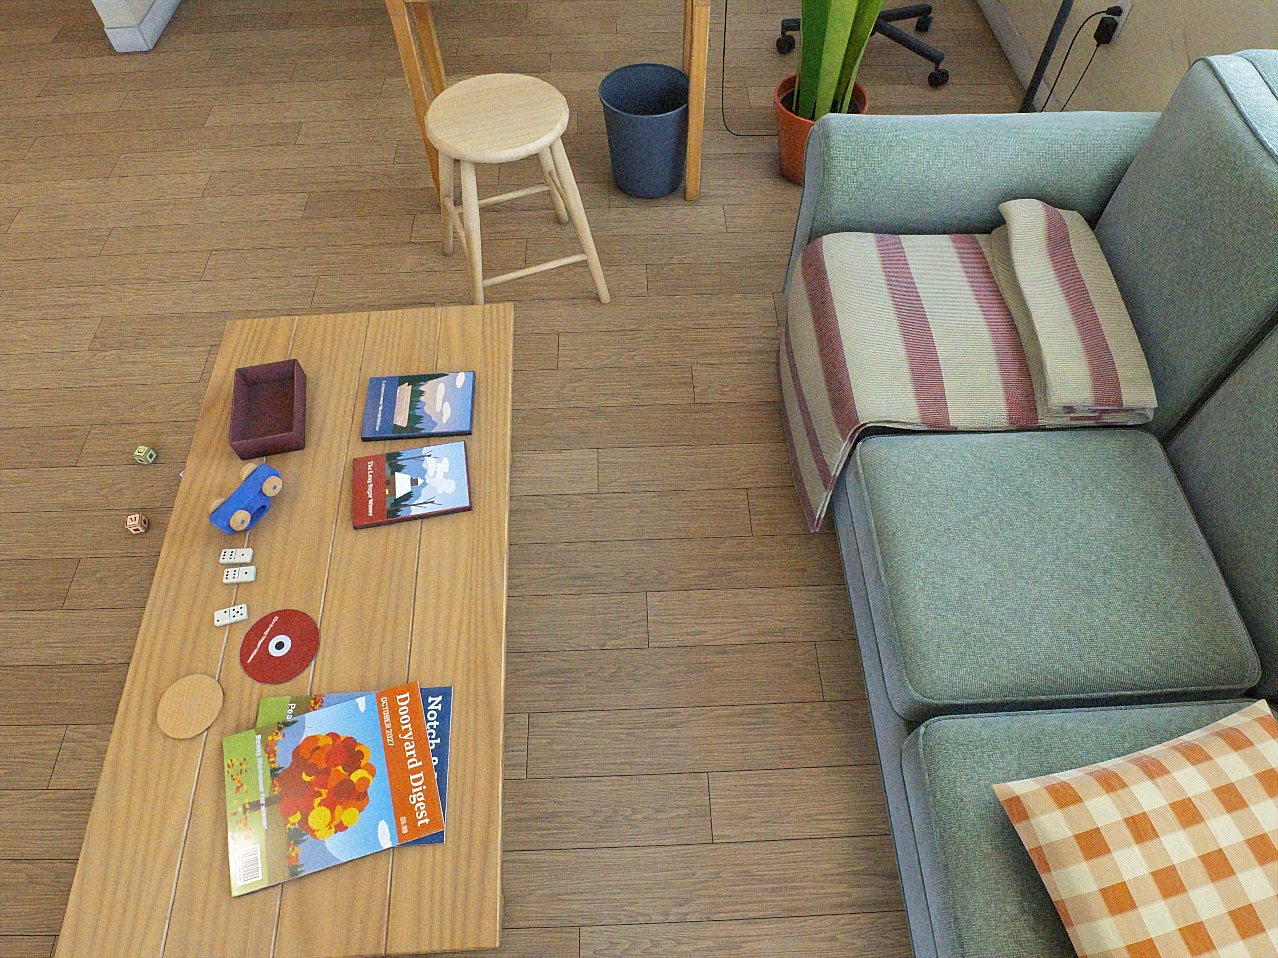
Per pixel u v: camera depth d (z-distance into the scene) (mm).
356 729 1094
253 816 1031
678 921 1350
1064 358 1355
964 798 1032
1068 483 1291
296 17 2992
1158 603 1175
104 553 1738
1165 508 1272
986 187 1564
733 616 1655
